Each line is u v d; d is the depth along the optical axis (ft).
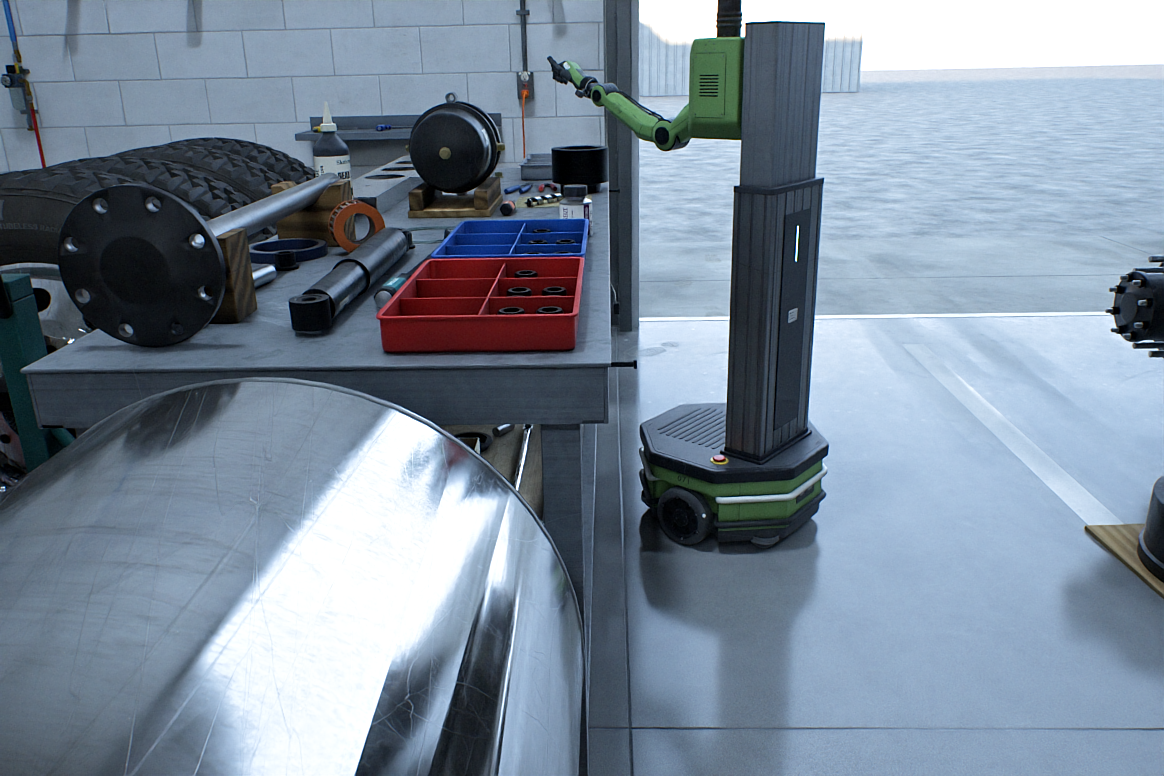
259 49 13.671
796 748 5.757
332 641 1.946
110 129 14.122
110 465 2.429
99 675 1.628
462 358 3.749
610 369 12.897
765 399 7.698
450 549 2.539
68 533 2.058
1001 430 10.521
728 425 7.974
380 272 5.013
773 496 7.829
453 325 3.775
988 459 9.779
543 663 2.621
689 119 7.643
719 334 14.417
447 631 2.245
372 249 5.039
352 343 3.986
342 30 13.549
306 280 5.184
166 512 2.162
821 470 8.300
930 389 11.854
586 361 3.677
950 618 7.045
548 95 13.770
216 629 1.824
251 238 7.759
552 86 13.726
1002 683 6.307
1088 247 20.144
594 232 6.438
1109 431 10.426
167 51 13.718
